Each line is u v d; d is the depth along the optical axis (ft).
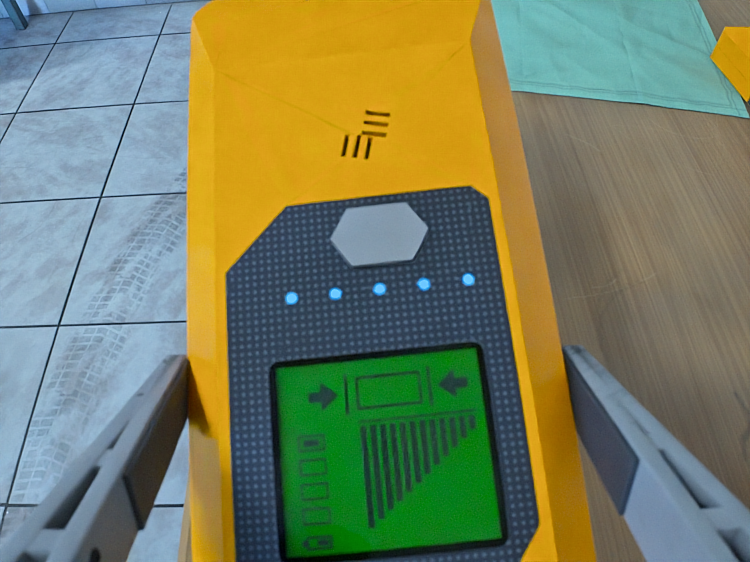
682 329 0.729
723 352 0.708
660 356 0.706
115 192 4.707
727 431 0.646
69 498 0.227
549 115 0.985
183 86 5.563
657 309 0.748
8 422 3.513
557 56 1.089
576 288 0.769
